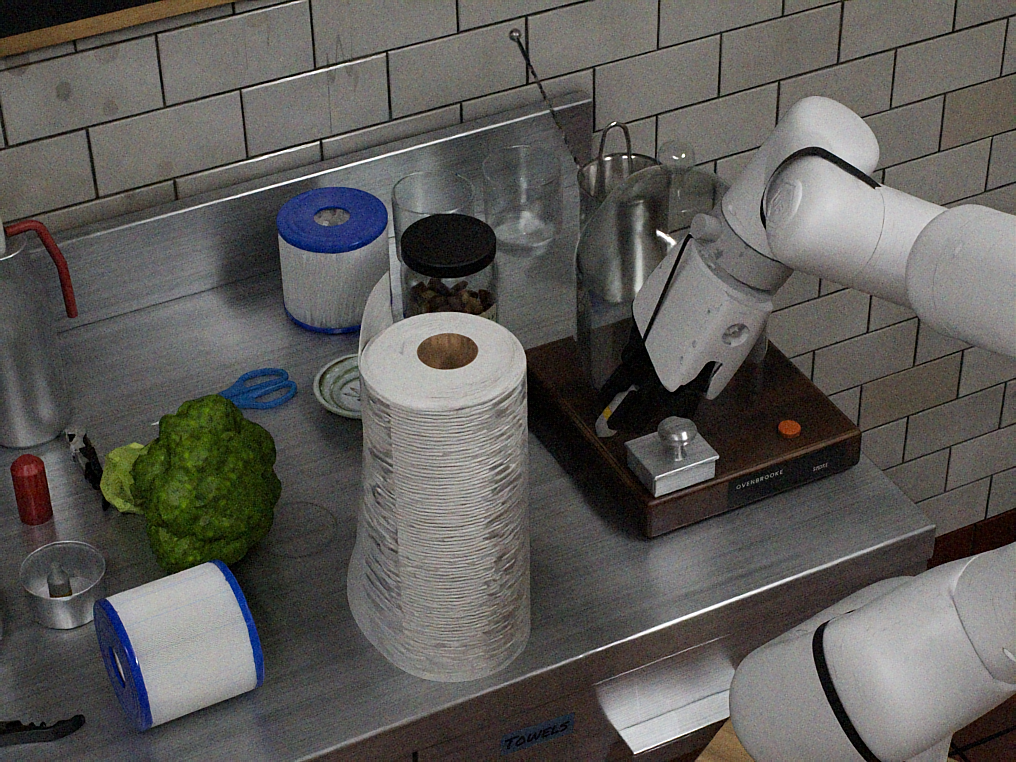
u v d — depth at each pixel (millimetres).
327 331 2163
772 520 1937
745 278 1622
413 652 1777
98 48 2057
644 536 1923
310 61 2167
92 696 1780
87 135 2102
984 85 2609
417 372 1651
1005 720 2978
